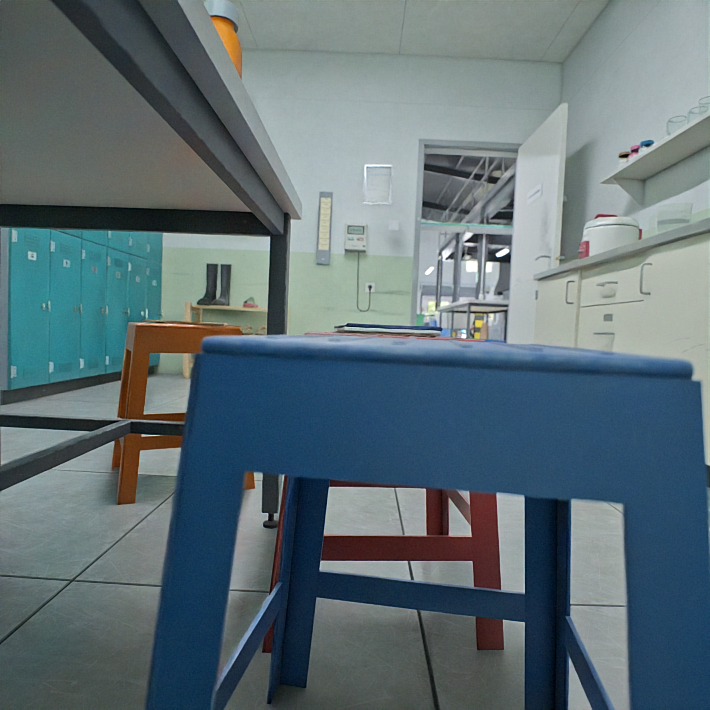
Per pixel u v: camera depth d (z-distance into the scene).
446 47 3.929
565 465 0.249
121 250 3.431
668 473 0.242
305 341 0.276
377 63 4.077
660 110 2.645
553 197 3.340
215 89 0.507
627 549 0.243
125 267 3.501
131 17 0.355
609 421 0.247
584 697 0.609
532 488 0.251
